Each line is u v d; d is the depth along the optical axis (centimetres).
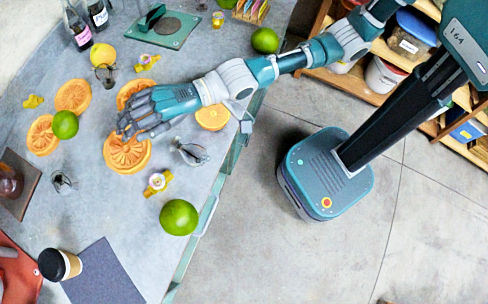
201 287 122.7
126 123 46.4
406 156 158.1
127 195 53.0
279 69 56.1
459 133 147.8
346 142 115.0
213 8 74.2
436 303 122.7
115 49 66.3
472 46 32.9
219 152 58.0
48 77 61.9
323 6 113.1
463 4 29.9
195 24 69.5
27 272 42.6
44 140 54.1
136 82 60.7
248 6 72.2
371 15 50.2
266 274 127.6
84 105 58.0
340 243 135.6
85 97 57.8
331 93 169.3
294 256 131.8
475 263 132.9
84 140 56.3
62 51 65.1
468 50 34.4
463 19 31.7
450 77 53.8
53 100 59.4
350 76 163.9
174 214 45.4
